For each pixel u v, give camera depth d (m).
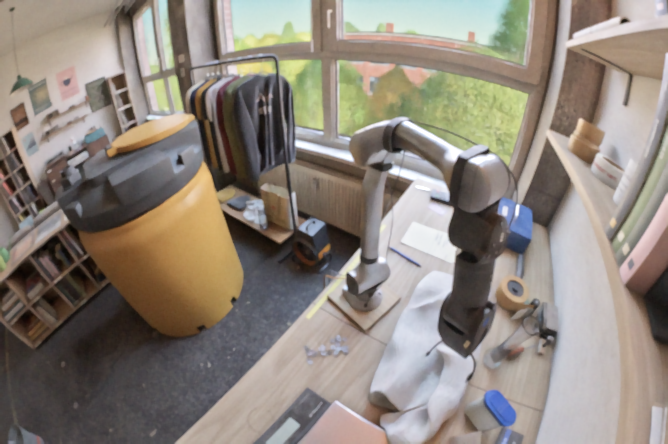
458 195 0.283
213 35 1.976
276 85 1.443
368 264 0.600
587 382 0.282
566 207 0.799
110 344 1.294
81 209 0.772
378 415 0.462
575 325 0.453
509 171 0.266
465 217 0.295
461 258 0.316
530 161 1.033
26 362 0.845
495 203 0.288
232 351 1.414
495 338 0.583
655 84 0.177
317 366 0.569
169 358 1.314
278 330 1.555
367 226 0.540
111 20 2.337
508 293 0.642
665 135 0.094
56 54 1.890
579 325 0.433
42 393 0.731
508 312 0.644
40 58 1.629
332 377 0.545
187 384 1.194
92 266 1.662
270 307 1.696
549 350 0.509
